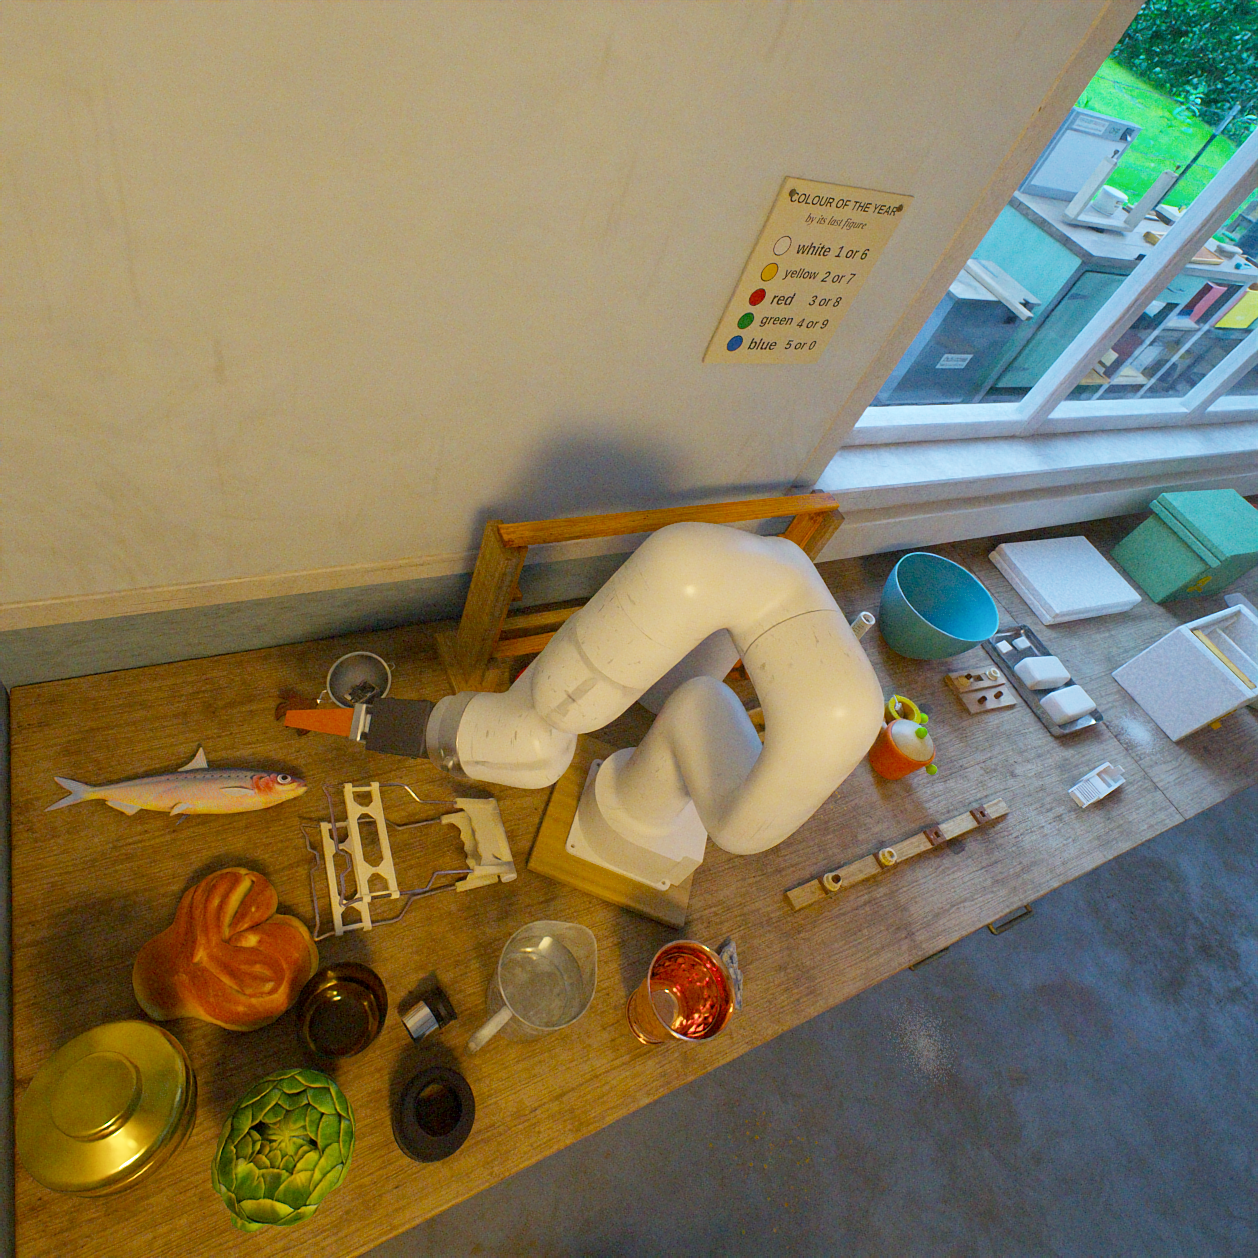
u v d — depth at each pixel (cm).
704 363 85.5
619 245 69.1
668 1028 69.1
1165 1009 203.0
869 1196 154.8
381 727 67.7
